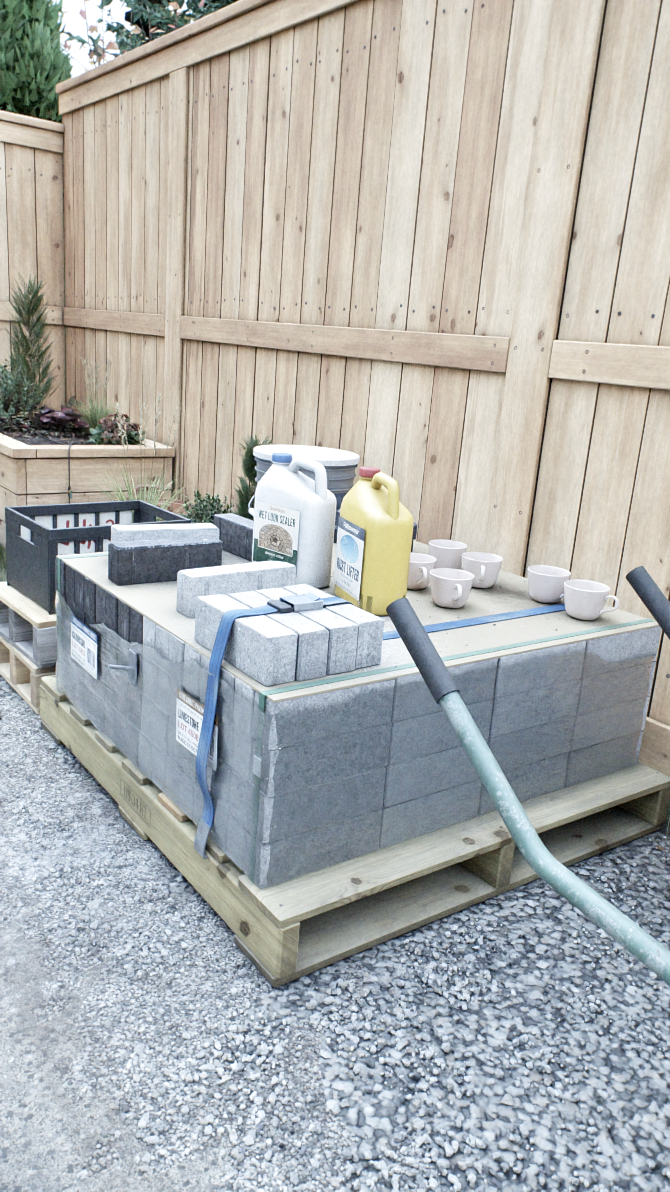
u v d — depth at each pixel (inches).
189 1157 44.50
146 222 155.84
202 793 61.69
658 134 77.41
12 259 181.71
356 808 60.23
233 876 59.48
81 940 58.89
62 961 56.94
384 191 105.84
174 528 82.14
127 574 74.46
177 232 145.86
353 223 111.02
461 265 97.05
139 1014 53.11
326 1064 50.72
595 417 85.10
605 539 85.48
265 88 123.19
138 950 58.37
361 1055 51.21
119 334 169.43
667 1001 57.89
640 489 81.89
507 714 66.98
